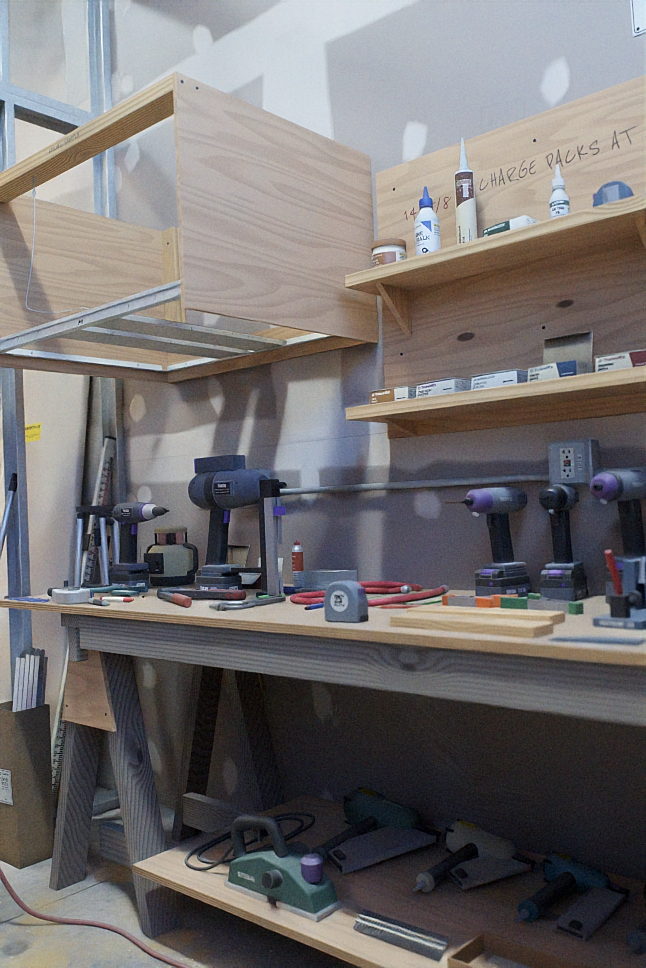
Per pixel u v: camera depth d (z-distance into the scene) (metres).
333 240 2.237
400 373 2.289
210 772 2.844
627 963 1.540
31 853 2.568
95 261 2.723
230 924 2.146
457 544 2.199
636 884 1.850
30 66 3.545
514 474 2.089
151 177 3.021
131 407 3.111
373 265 2.198
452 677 1.451
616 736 1.926
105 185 3.203
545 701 1.338
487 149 2.108
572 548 1.991
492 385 1.967
